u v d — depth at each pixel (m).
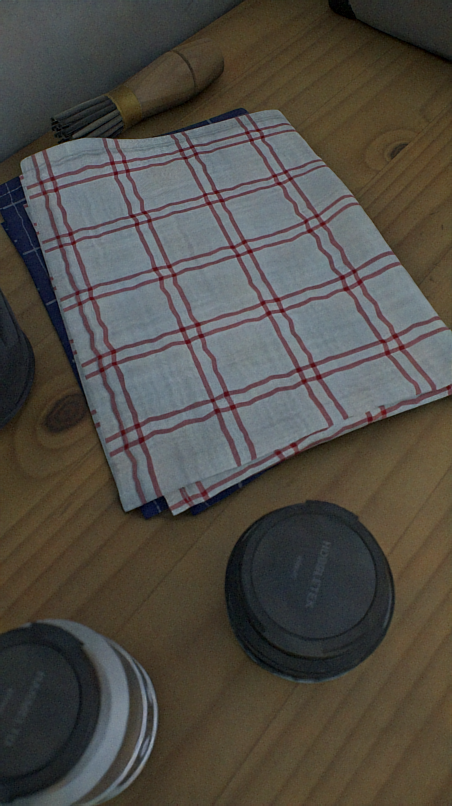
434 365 0.289
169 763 0.221
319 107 0.417
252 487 0.275
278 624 0.197
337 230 0.334
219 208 0.355
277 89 0.428
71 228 0.349
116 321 0.314
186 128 0.402
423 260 0.343
